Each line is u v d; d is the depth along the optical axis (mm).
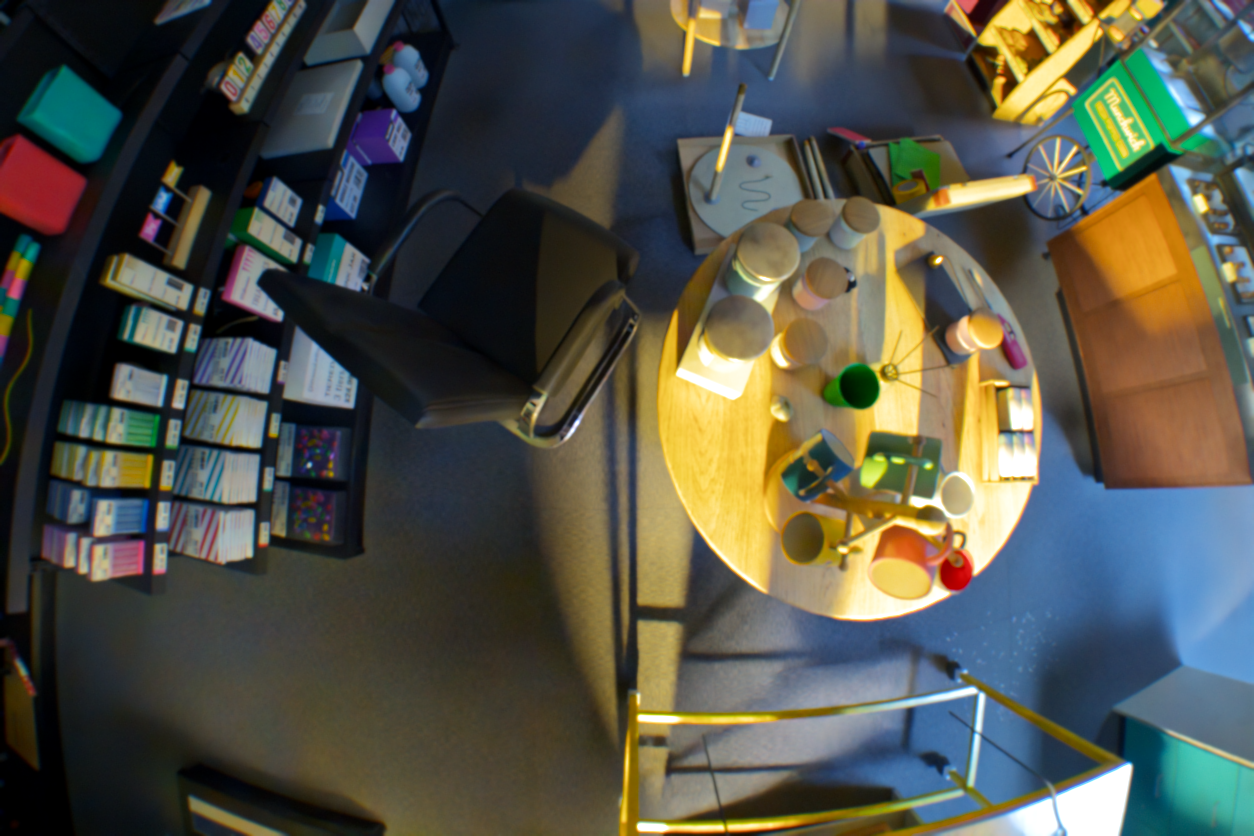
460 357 917
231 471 842
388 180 1674
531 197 1315
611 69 2104
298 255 1149
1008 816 486
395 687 1155
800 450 652
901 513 444
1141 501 1401
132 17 720
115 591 1119
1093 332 1488
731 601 1320
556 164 1889
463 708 1149
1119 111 1342
